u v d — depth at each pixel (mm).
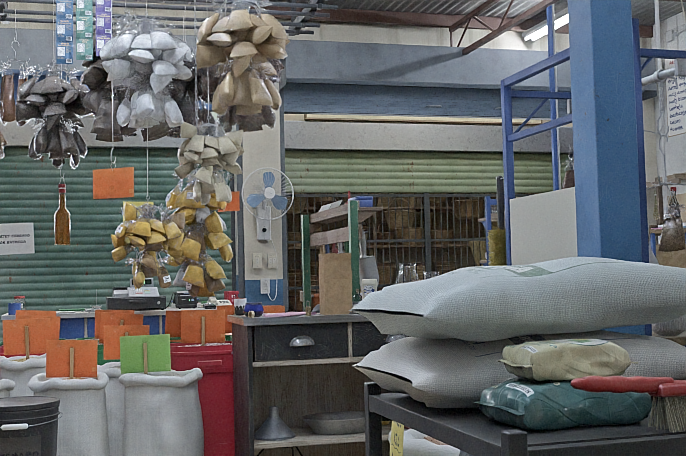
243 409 3977
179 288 9618
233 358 4225
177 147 9602
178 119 4939
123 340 3929
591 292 1452
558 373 1267
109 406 4247
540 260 2678
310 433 4107
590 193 2016
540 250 2678
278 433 3969
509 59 7884
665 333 2233
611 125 2002
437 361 1440
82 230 9399
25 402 3532
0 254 9175
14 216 9234
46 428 3498
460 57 7767
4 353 4165
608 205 1989
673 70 2437
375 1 7626
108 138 4695
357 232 4518
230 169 4301
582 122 2045
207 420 4380
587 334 1516
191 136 4268
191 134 4265
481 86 7960
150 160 9612
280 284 7539
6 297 9171
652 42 8557
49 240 9307
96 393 3869
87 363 3912
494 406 1288
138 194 9562
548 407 1237
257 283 7491
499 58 7860
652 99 8541
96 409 3858
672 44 8266
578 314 1445
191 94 4982
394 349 1618
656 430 1227
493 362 1427
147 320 6677
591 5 2007
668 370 1484
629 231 1999
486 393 1342
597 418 1266
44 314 4956
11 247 9206
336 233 4911
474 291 1391
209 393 4386
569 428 1262
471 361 1430
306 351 3927
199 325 4426
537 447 1143
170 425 3861
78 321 6552
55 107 4681
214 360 4388
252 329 4221
